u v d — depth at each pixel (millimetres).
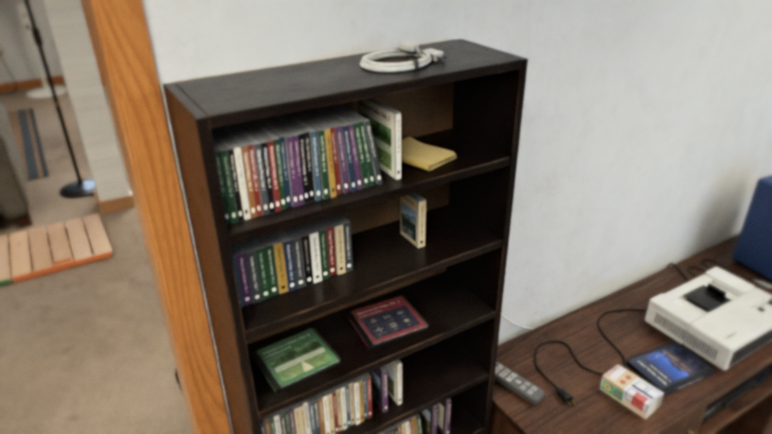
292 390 1130
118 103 935
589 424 1468
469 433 1508
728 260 2107
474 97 1198
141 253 3334
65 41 3255
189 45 957
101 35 883
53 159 4519
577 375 1616
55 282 3093
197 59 972
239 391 1095
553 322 1814
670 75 1668
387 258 1184
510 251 1622
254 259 1018
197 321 1170
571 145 1568
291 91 898
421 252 1203
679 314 1698
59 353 2616
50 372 2513
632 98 1621
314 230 1080
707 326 1650
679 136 1823
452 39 1201
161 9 913
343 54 1107
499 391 1566
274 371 1161
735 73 1840
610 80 1541
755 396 1835
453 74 991
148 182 1002
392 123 1020
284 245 1040
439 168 1105
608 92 1557
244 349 1001
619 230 1868
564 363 1657
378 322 1290
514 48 1322
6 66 5914
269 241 1045
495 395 1554
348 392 1241
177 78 968
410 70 998
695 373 1599
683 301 1787
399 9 1130
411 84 955
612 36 1474
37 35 3538
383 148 1072
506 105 1121
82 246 3332
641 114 1673
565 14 1360
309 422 1223
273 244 1091
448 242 1236
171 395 2393
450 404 1448
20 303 2937
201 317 1171
